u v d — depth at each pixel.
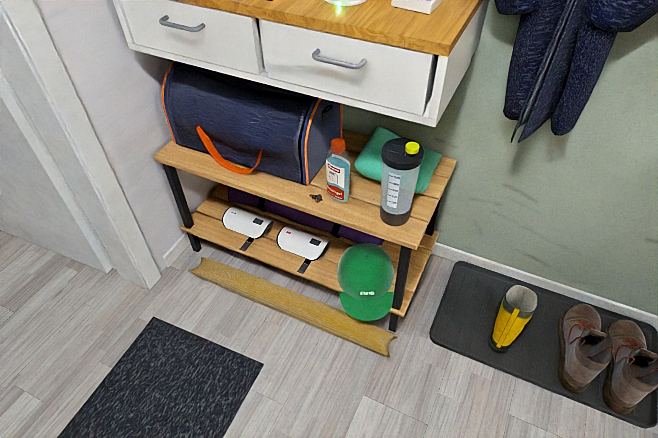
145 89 1.341
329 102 1.255
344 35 0.894
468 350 1.444
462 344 1.458
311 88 1.021
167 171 1.454
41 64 1.026
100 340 1.499
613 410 1.306
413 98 0.921
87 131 1.187
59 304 1.595
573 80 0.999
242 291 1.563
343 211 1.242
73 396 1.376
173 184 1.490
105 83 1.211
